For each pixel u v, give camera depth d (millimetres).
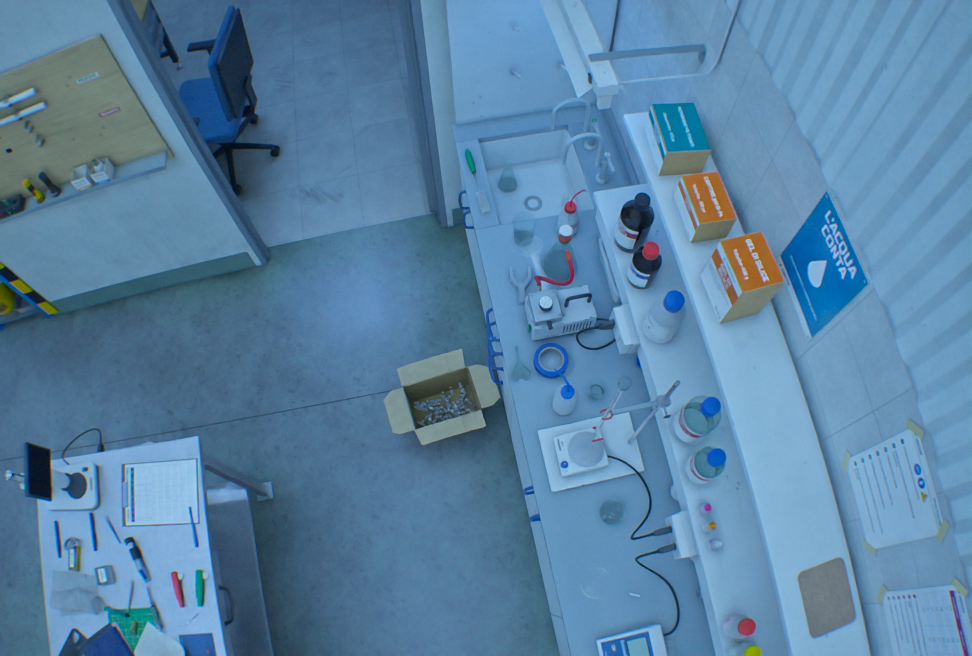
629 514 1980
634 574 1909
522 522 2844
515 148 2625
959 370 894
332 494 2895
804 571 1278
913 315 1007
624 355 2179
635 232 1877
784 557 1295
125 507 2028
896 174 969
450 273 3308
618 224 1919
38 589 2665
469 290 3271
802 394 1436
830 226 1216
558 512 1987
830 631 1221
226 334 3196
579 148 2501
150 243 2912
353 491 2901
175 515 2023
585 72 1588
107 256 2903
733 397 1437
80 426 3007
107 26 1744
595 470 2022
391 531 2832
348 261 3341
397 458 2958
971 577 882
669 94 1896
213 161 2589
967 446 889
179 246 3001
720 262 1420
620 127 2437
